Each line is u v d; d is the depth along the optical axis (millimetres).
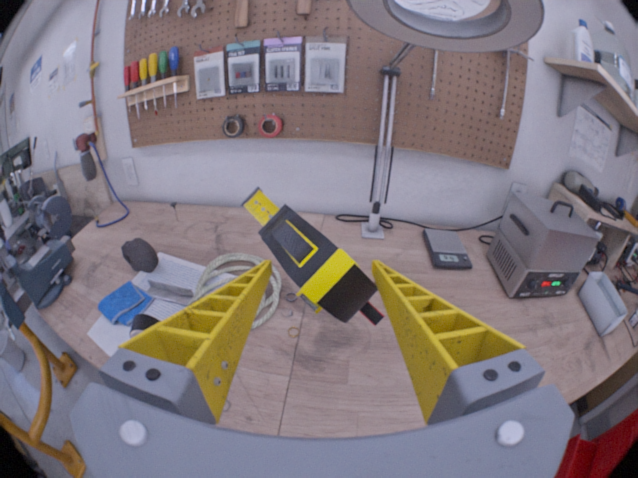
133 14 350
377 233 659
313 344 389
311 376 339
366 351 379
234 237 630
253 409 283
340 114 559
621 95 159
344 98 535
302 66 498
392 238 653
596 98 323
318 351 378
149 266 475
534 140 513
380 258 583
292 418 278
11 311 176
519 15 97
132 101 540
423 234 654
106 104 571
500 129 506
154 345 63
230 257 550
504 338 57
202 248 585
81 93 528
